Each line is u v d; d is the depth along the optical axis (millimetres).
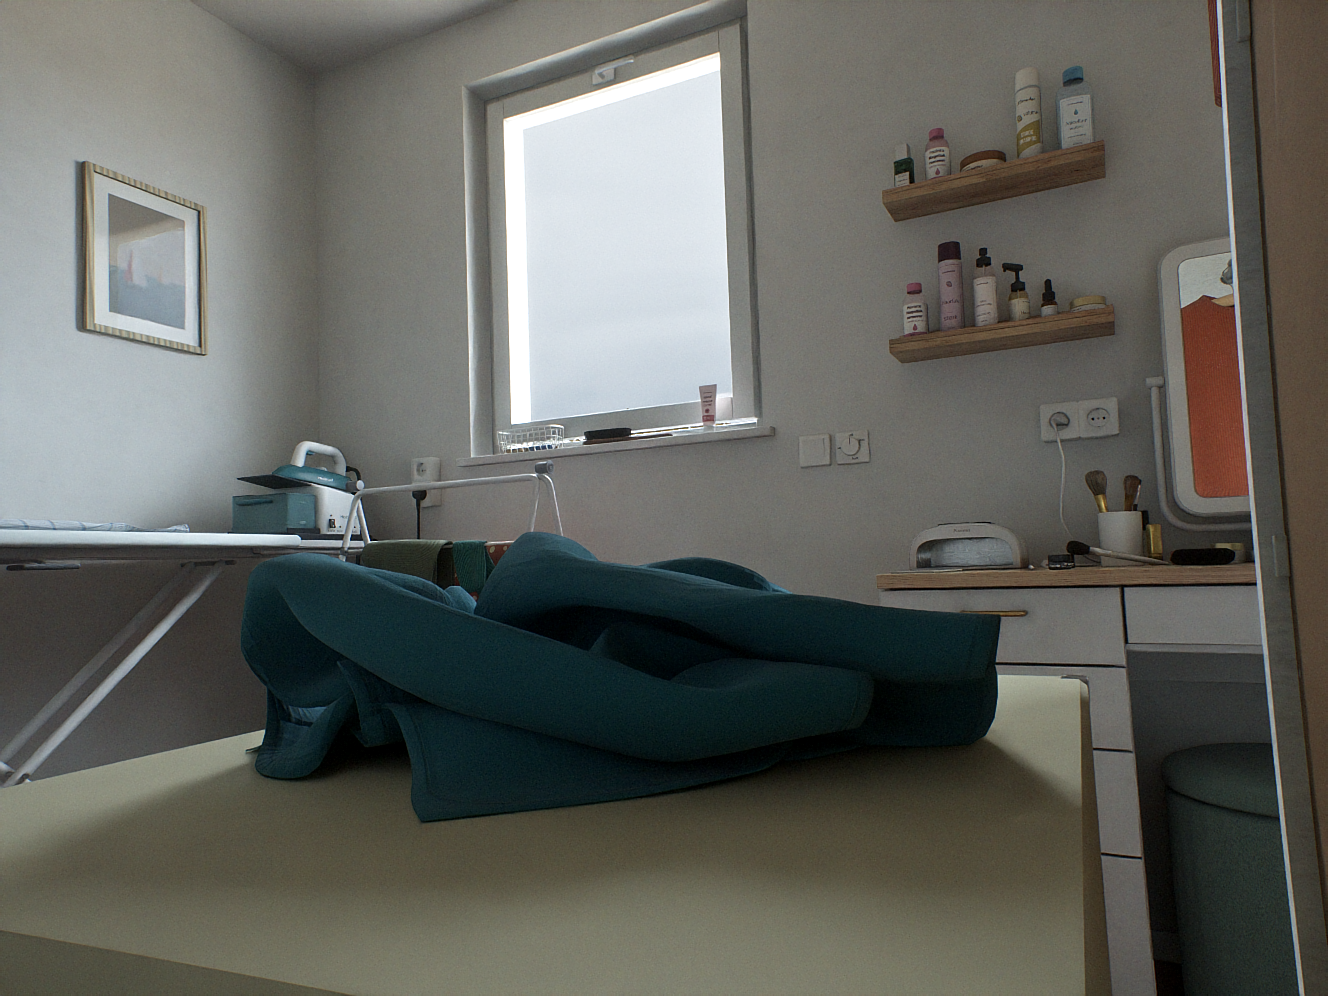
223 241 2613
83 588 2206
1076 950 148
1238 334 505
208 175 2586
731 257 2324
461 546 2092
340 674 322
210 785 289
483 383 2673
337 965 151
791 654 278
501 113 2682
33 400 2135
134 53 2421
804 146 2188
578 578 319
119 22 2392
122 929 172
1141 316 1846
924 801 239
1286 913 1350
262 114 2768
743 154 2323
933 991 135
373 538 2603
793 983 138
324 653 346
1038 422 1921
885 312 2079
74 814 261
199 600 2471
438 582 2146
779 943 153
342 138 2889
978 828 214
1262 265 492
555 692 261
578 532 2423
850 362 2110
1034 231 1945
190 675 2436
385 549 2166
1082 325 1779
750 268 2311
